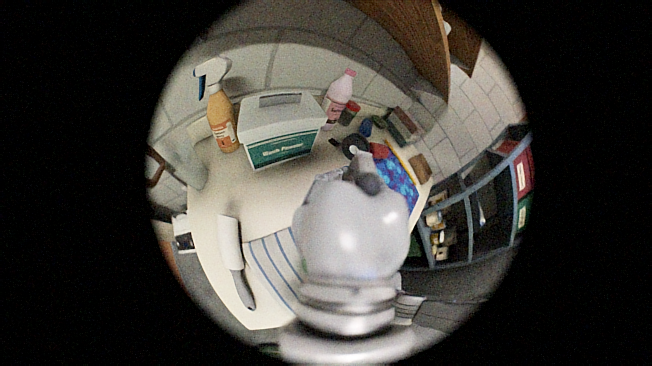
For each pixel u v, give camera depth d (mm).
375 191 70
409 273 542
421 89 382
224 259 58
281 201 212
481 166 282
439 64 104
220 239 74
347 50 197
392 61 264
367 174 73
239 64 82
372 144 360
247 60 89
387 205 59
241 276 69
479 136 254
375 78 350
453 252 353
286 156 241
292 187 238
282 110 159
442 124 517
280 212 200
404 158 553
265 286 89
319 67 233
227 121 123
